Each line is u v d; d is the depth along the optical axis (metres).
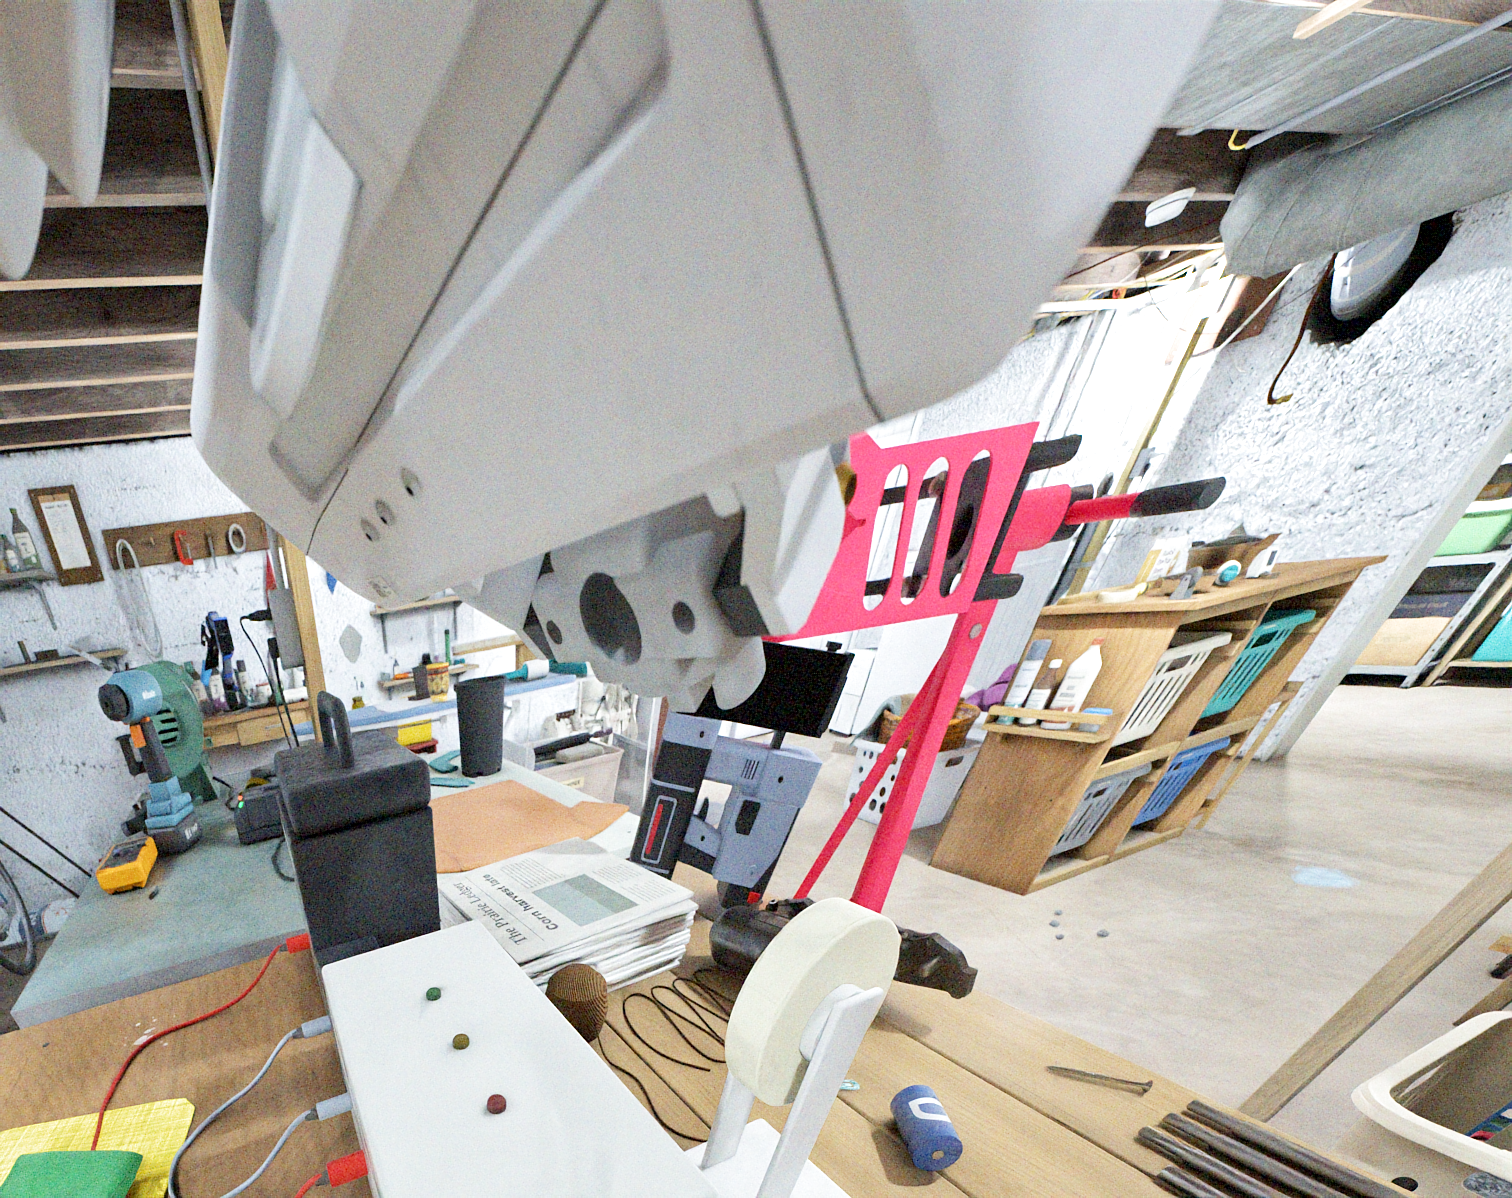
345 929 0.473
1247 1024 1.661
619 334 0.067
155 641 3.220
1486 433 2.403
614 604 0.144
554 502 0.097
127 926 0.798
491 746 1.433
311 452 0.131
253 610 3.307
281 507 0.152
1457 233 2.373
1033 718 2.174
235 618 3.296
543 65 0.052
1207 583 1.852
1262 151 2.096
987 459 1.225
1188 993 1.793
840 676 0.617
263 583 3.260
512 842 1.040
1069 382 3.487
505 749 3.315
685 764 0.698
